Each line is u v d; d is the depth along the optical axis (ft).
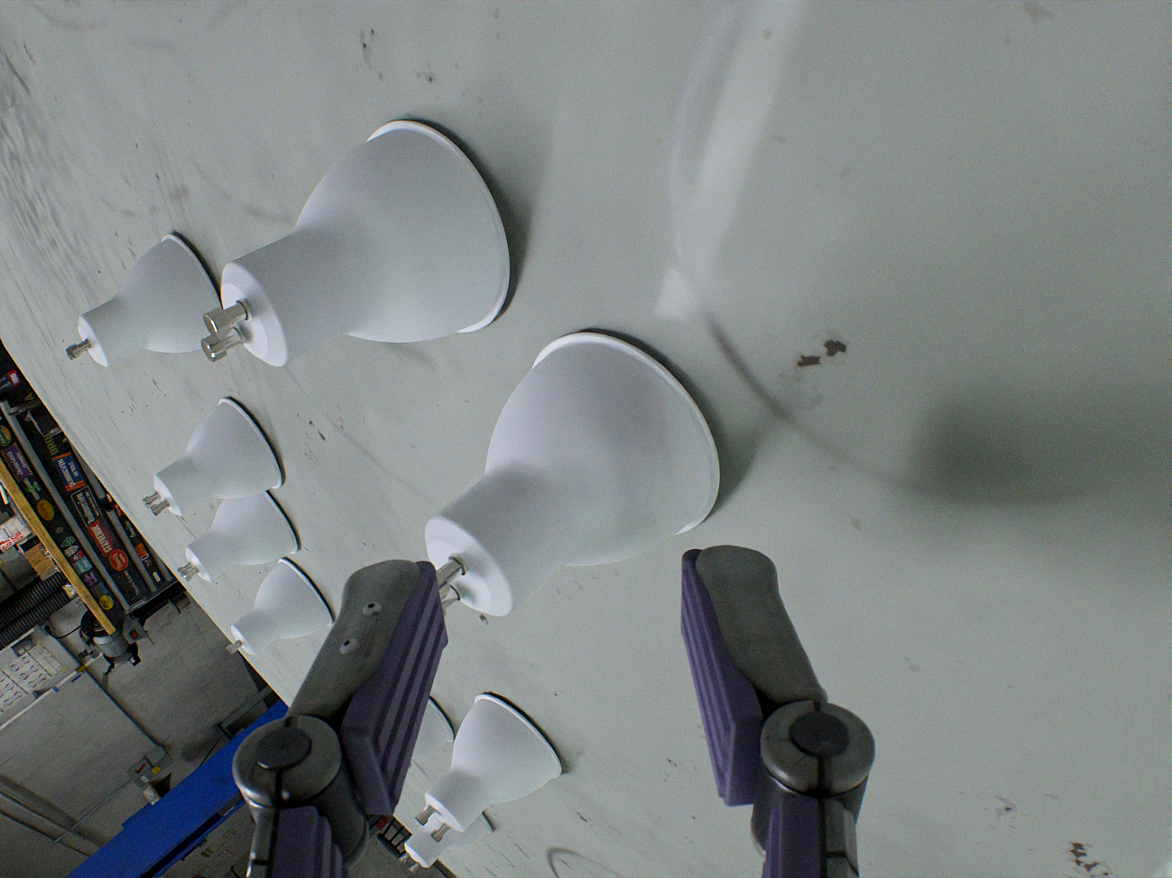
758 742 0.248
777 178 0.336
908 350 0.339
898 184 0.300
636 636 0.650
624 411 0.429
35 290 1.857
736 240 0.370
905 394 0.353
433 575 0.349
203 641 14.889
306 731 0.245
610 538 0.438
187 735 16.529
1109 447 0.293
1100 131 0.233
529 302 0.502
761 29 0.300
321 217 0.439
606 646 0.697
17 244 1.736
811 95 0.303
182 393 1.239
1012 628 0.379
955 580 0.390
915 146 0.286
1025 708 0.400
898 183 0.299
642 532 0.446
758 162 0.338
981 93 0.256
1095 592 0.332
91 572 8.306
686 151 0.360
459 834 1.431
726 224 0.369
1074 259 0.265
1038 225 0.268
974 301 0.304
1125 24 0.208
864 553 0.425
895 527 0.400
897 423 0.364
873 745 0.225
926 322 0.325
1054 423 0.307
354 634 0.299
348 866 0.246
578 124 0.394
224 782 13.520
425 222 0.442
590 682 0.764
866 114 0.292
